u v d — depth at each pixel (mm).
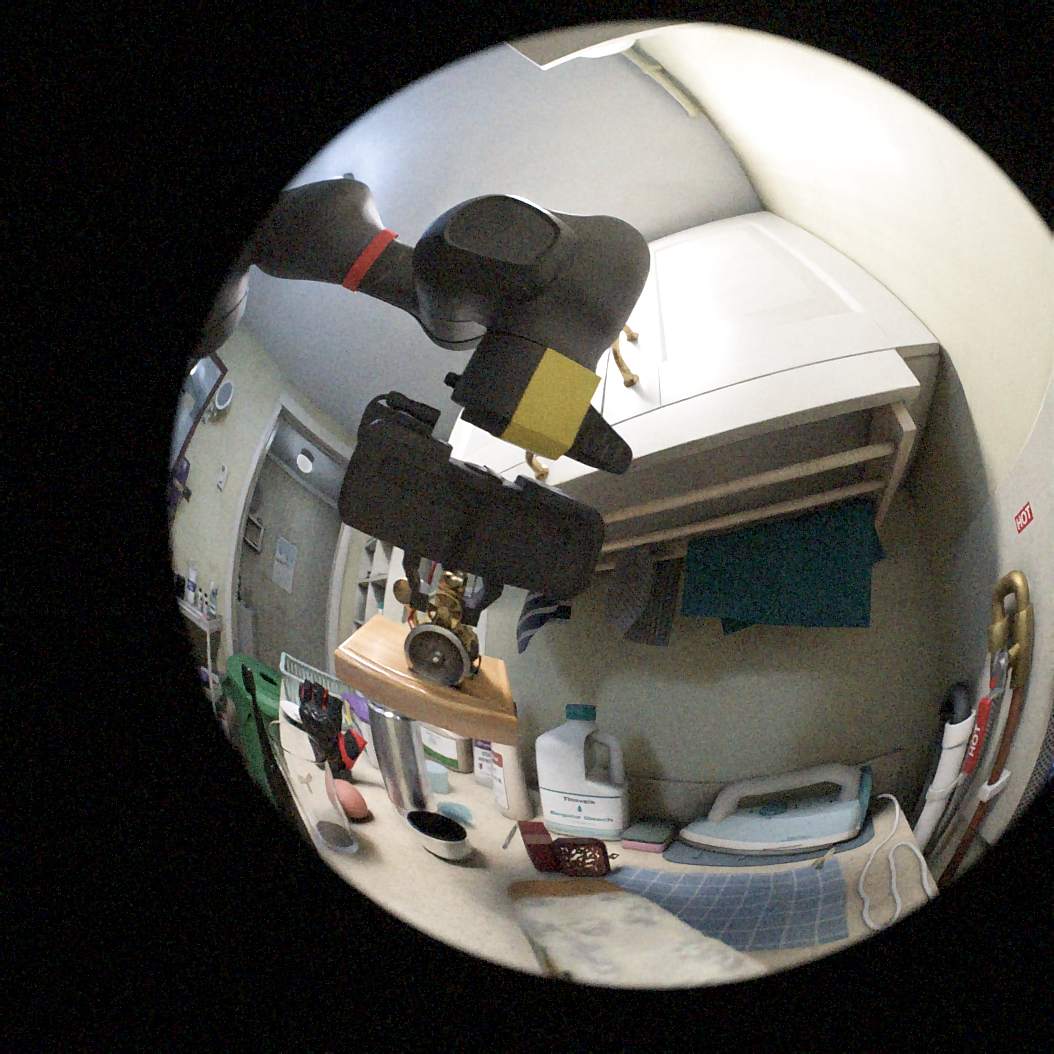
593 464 209
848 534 344
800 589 345
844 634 405
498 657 685
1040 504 73
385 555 1058
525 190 456
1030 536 90
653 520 536
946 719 167
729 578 391
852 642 392
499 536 196
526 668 635
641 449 297
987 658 138
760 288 342
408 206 323
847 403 224
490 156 289
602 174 452
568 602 519
